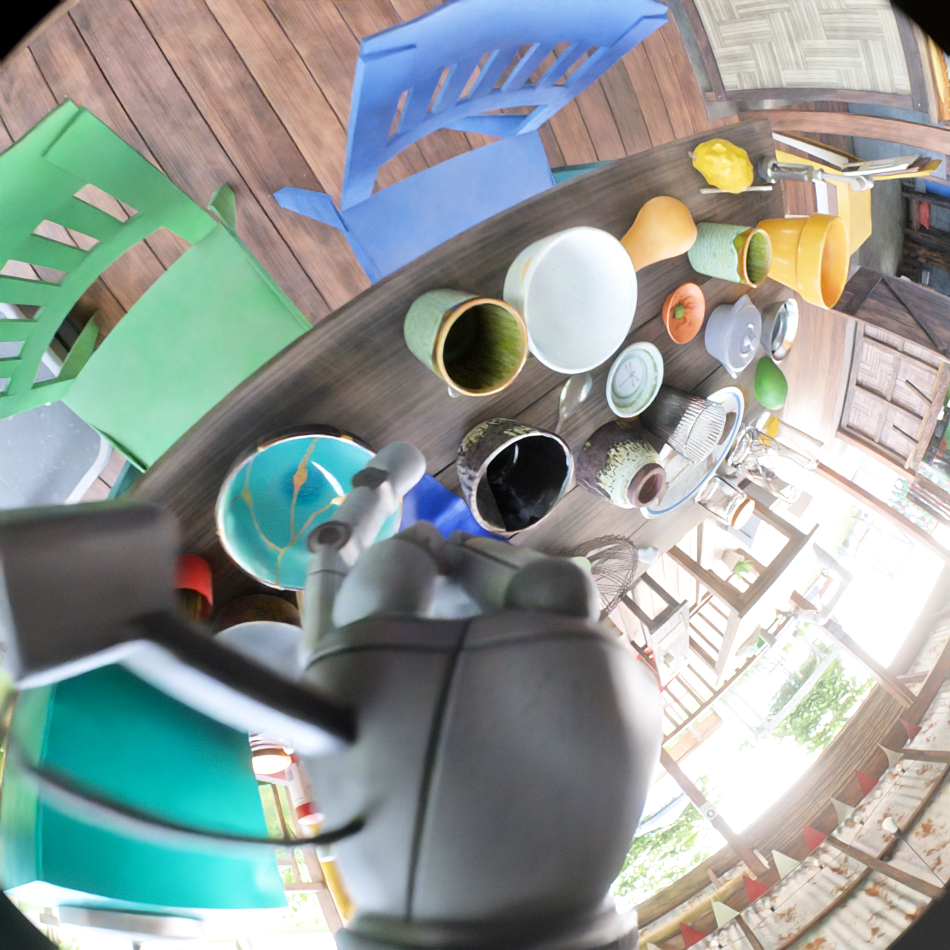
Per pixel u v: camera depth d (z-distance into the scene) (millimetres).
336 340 318
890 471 4738
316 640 101
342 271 918
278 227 792
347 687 59
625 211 369
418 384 372
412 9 590
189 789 246
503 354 319
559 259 345
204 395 553
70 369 483
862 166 798
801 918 960
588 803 51
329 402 342
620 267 321
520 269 292
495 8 186
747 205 436
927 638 2305
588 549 602
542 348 354
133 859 143
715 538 2802
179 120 539
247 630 400
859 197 942
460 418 411
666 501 645
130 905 112
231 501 294
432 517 434
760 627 2121
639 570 763
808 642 9550
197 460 307
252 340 552
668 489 647
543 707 56
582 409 480
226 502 284
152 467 300
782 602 2142
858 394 2991
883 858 858
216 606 382
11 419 478
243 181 695
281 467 334
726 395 581
